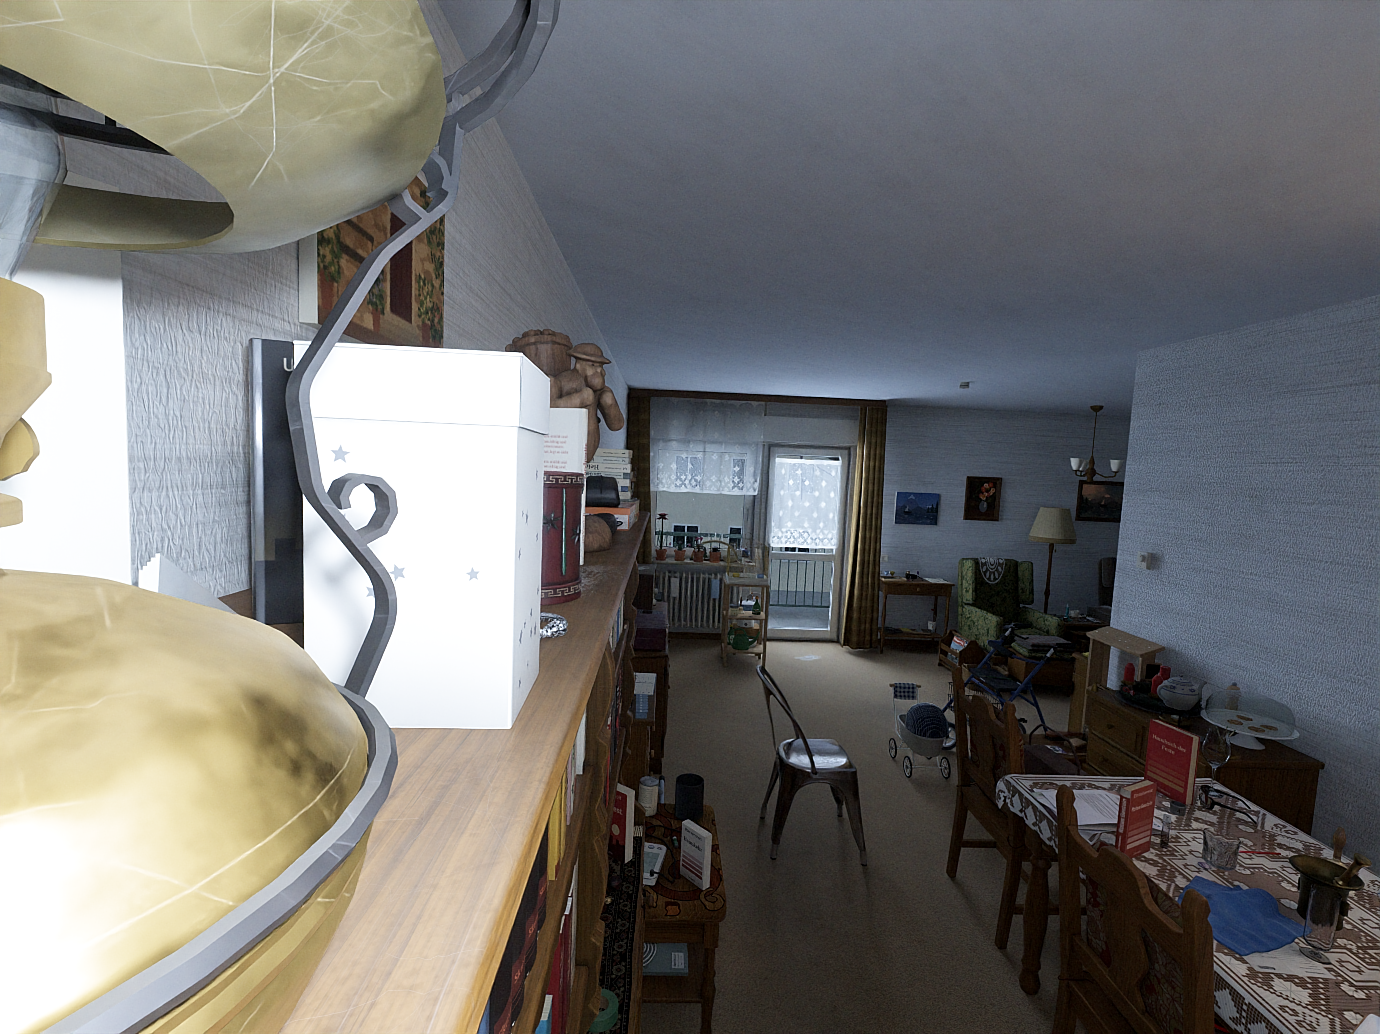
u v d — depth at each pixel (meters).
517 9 0.164
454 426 0.307
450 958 0.174
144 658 0.118
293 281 0.679
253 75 0.101
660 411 6.621
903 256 2.163
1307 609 2.557
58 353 0.262
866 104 1.282
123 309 0.470
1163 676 3.101
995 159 1.480
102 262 0.272
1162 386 3.355
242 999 0.101
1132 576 3.514
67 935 0.083
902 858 3.099
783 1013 2.185
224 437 0.583
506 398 0.305
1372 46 1.054
